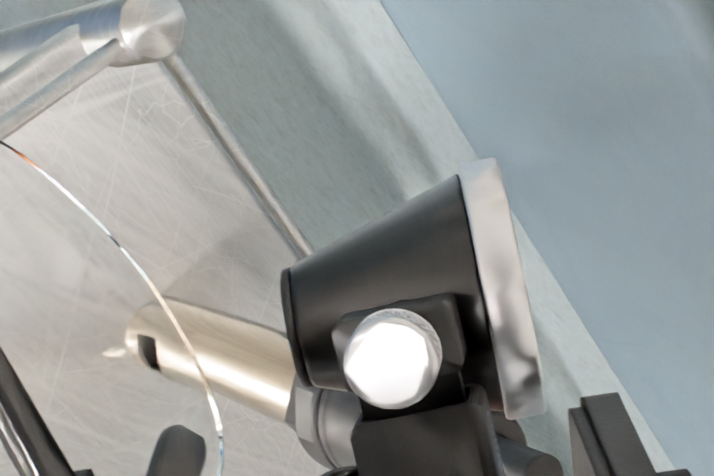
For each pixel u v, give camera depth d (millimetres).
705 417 488
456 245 200
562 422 668
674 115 379
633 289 465
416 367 183
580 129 422
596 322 505
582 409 202
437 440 192
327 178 695
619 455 187
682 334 460
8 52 568
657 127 389
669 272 439
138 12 435
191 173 493
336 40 576
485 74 446
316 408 336
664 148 394
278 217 466
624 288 470
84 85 474
